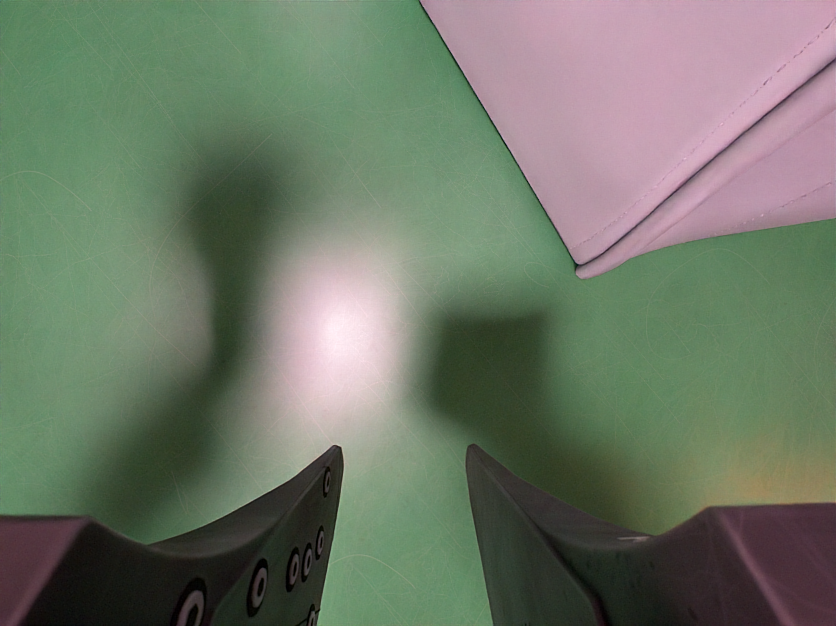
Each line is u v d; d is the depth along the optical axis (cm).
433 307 33.1
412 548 33.4
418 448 33.3
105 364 31.6
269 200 32.1
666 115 18.3
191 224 31.8
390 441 33.1
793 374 35.2
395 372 33.0
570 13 19.4
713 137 17.3
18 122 30.8
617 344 34.1
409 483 33.3
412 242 32.9
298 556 9.0
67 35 30.9
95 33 31.0
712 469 34.9
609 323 34.0
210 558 5.4
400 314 32.9
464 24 27.4
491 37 25.5
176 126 31.5
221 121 31.7
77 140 31.1
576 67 20.8
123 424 31.8
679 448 34.7
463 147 32.9
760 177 17.5
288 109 32.0
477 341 33.4
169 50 31.4
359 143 32.4
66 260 31.2
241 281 32.1
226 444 32.3
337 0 32.1
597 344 34.0
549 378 33.8
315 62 32.1
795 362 35.2
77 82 31.0
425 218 32.9
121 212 31.4
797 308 35.1
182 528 32.2
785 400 35.2
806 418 35.3
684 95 17.1
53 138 31.0
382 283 32.8
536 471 33.9
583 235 29.1
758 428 35.1
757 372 35.0
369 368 32.9
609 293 34.0
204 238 31.8
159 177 31.5
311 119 32.2
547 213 31.8
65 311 31.3
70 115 31.0
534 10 21.1
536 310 33.6
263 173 32.0
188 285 31.8
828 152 15.1
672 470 34.7
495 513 10.4
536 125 26.6
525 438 33.8
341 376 32.7
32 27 30.7
